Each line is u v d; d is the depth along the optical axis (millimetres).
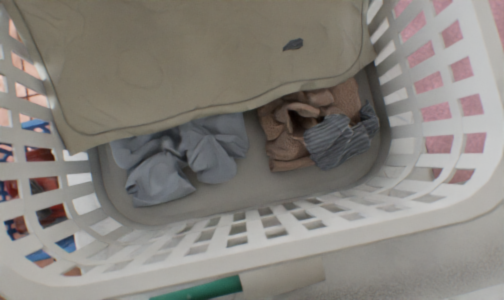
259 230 432
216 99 537
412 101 519
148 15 489
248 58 547
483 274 597
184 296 559
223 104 540
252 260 362
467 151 613
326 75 544
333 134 531
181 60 524
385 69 568
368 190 609
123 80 531
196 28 528
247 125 616
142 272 361
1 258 361
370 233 366
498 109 384
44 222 1329
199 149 552
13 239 1373
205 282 593
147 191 563
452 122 451
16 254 379
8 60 448
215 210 600
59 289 358
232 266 362
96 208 604
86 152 574
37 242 415
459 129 440
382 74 578
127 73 533
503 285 590
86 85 509
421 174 613
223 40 542
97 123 524
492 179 372
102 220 550
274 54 545
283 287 548
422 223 367
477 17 389
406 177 501
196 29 528
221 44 543
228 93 545
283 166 565
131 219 596
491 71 384
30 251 398
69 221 484
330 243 364
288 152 563
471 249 601
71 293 358
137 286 359
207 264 362
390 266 597
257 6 524
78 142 522
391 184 510
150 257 413
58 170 498
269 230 423
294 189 606
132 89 532
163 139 547
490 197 370
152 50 524
